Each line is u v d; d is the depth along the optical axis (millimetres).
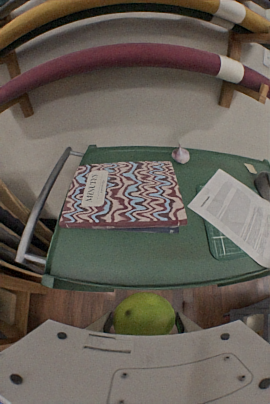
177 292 891
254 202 315
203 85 300
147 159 429
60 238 288
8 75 213
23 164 600
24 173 657
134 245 276
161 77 302
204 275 230
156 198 295
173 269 243
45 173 665
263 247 239
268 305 568
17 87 181
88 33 168
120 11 92
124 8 81
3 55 112
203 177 378
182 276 234
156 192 304
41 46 168
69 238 288
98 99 373
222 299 805
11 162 579
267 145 418
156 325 95
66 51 210
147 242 278
